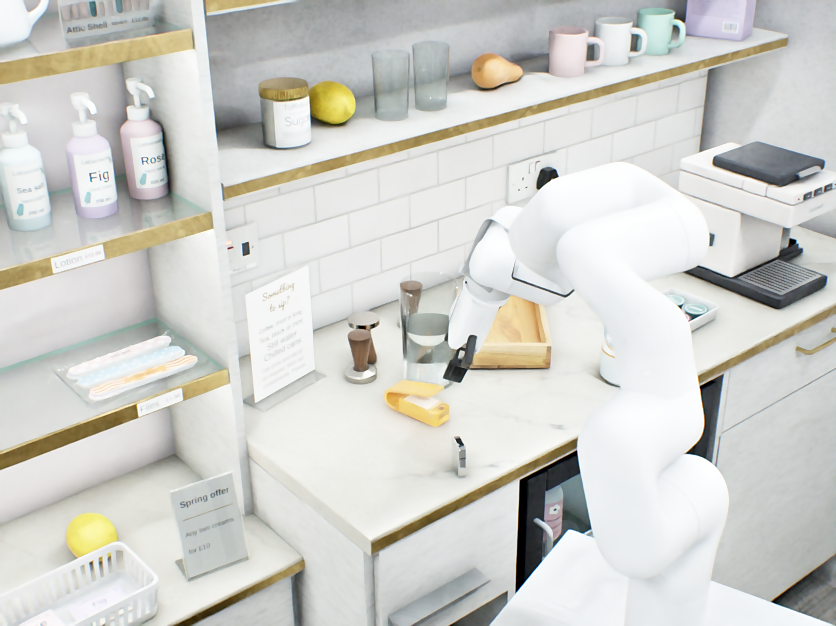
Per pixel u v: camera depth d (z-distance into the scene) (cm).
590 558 159.9
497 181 236.5
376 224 219.1
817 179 219.5
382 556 164.9
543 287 152.5
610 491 118.2
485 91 209.7
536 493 187.2
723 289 232.9
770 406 229.7
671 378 119.3
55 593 169.1
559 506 207.0
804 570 271.7
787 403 234.0
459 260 237.8
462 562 178.2
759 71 260.5
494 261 154.7
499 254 154.8
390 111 199.1
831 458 258.2
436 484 172.8
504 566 186.1
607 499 118.9
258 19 187.6
